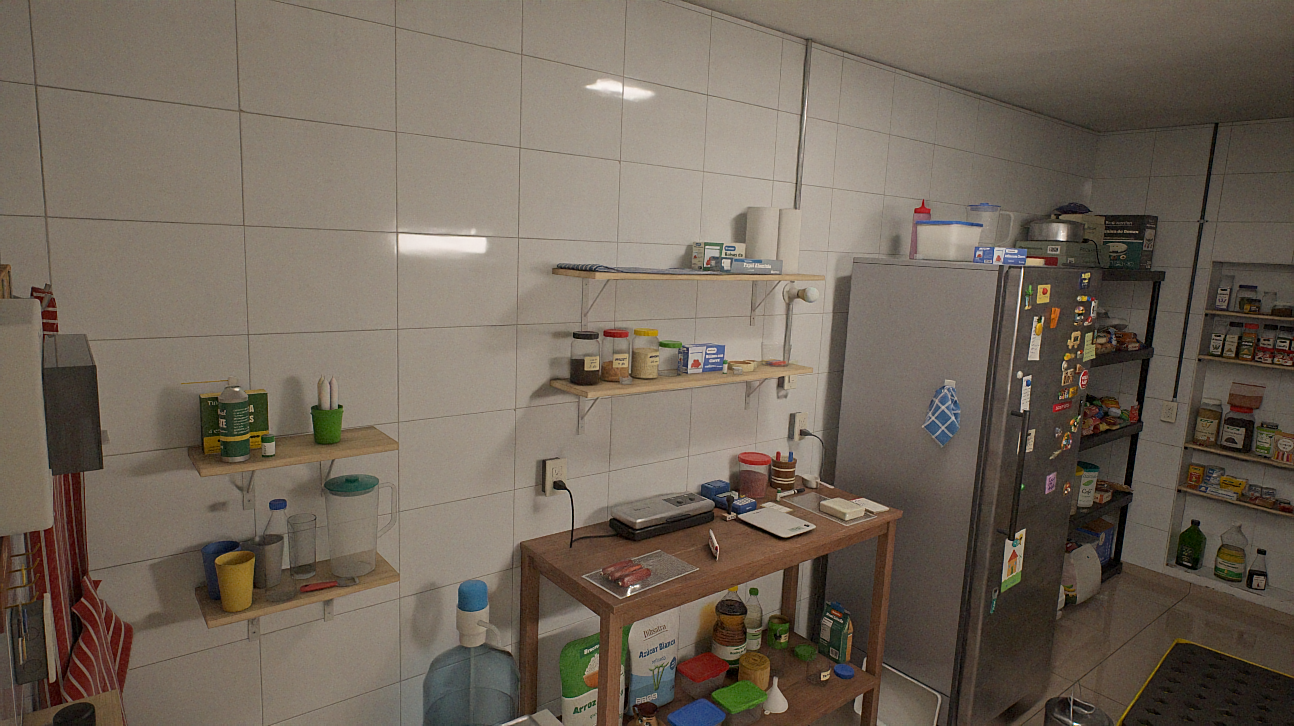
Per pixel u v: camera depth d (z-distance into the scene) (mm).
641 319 2464
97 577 1621
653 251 2455
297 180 1756
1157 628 3789
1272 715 2796
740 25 2550
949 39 2672
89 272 1536
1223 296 4070
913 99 3231
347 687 2013
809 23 2558
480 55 1990
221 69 1629
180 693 1758
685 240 2534
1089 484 4055
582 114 2212
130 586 1662
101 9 1488
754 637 2864
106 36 1499
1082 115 3944
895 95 3147
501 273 2121
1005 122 3743
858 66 2969
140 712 1711
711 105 2520
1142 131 4263
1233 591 4057
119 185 1546
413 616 2104
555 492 2294
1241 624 3873
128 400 1610
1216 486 4171
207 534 1744
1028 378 2578
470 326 2086
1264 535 4089
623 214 2357
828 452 3215
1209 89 3245
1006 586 2710
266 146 1705
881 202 3194
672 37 2377
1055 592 3012
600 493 2462
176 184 1608
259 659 1859
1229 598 4066
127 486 1632
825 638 2911
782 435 3005
